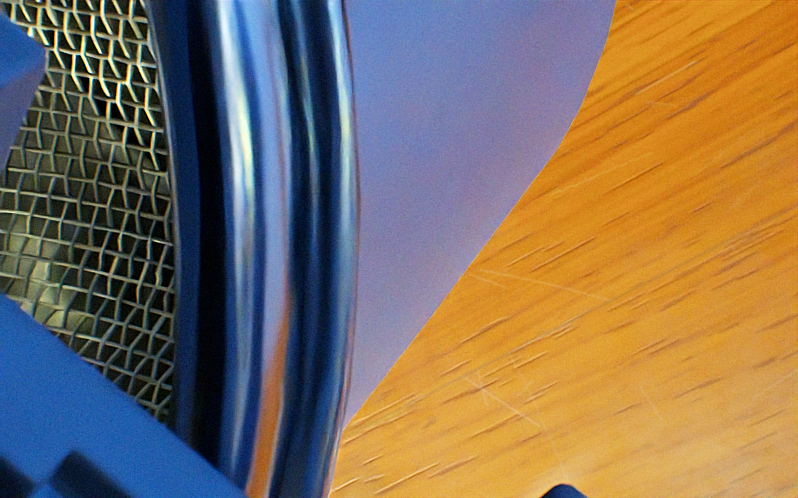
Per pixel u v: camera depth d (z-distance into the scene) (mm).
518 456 395
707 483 380
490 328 394
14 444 62
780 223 369
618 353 384
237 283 120
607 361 385
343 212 123
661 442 383
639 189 379
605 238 383
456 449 400
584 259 385
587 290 385
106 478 64
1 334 65
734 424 377
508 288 392
